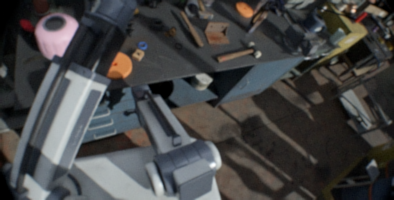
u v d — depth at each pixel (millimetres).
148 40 1000
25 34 711
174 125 522
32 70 730
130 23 976
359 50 2781
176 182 378
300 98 2540
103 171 502
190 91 1755
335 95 2662
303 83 2707
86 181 477
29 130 290
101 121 1148
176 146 454
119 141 1565
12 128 1201
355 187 1803
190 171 395
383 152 2202
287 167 1990
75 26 676
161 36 1041
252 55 1220
